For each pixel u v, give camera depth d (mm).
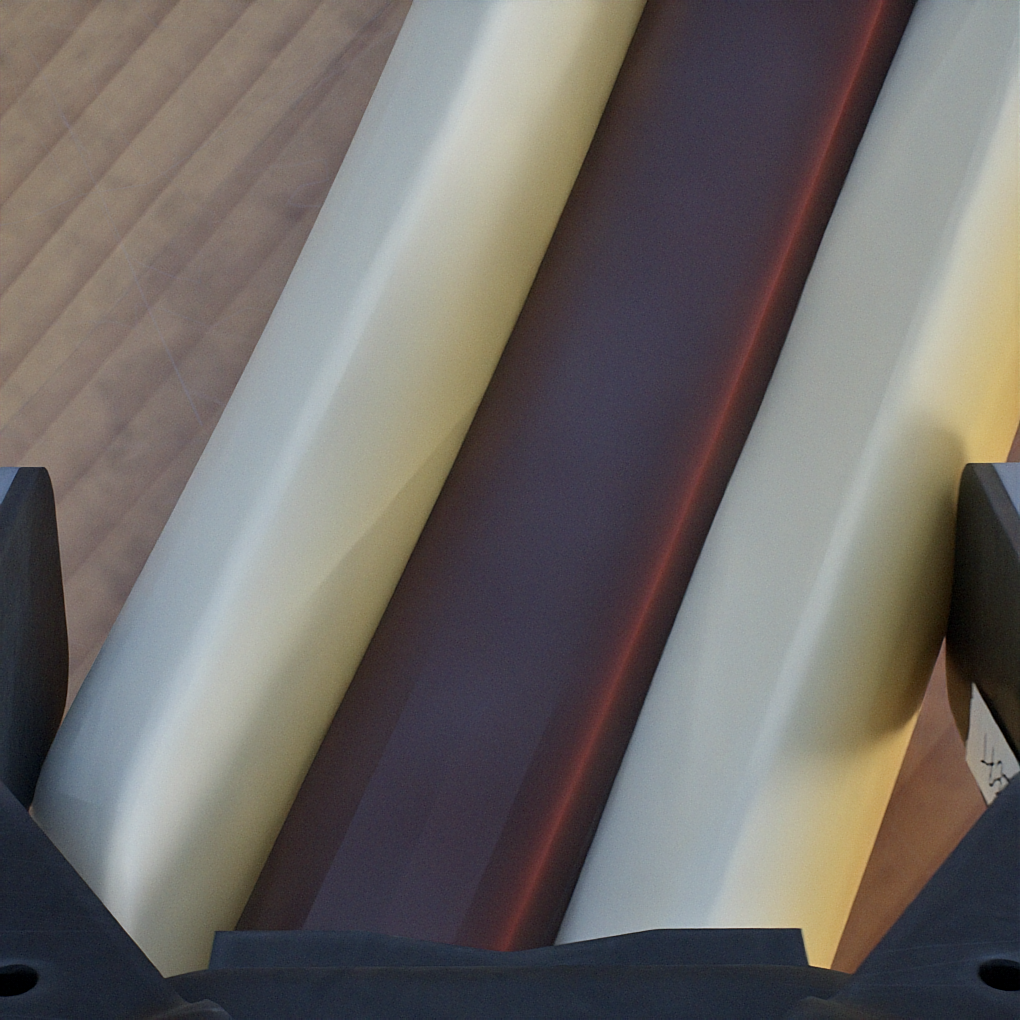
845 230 188
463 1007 111
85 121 231
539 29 189
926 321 178
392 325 180
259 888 163
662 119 187
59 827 163
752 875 160
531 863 163
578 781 167
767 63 187
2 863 112
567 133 191
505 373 184
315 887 159
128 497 218
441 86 186
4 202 229
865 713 170
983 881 111
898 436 175
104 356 223
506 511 175
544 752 166
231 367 223
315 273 185
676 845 162
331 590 173
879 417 176
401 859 160
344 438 176
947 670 184
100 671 171
